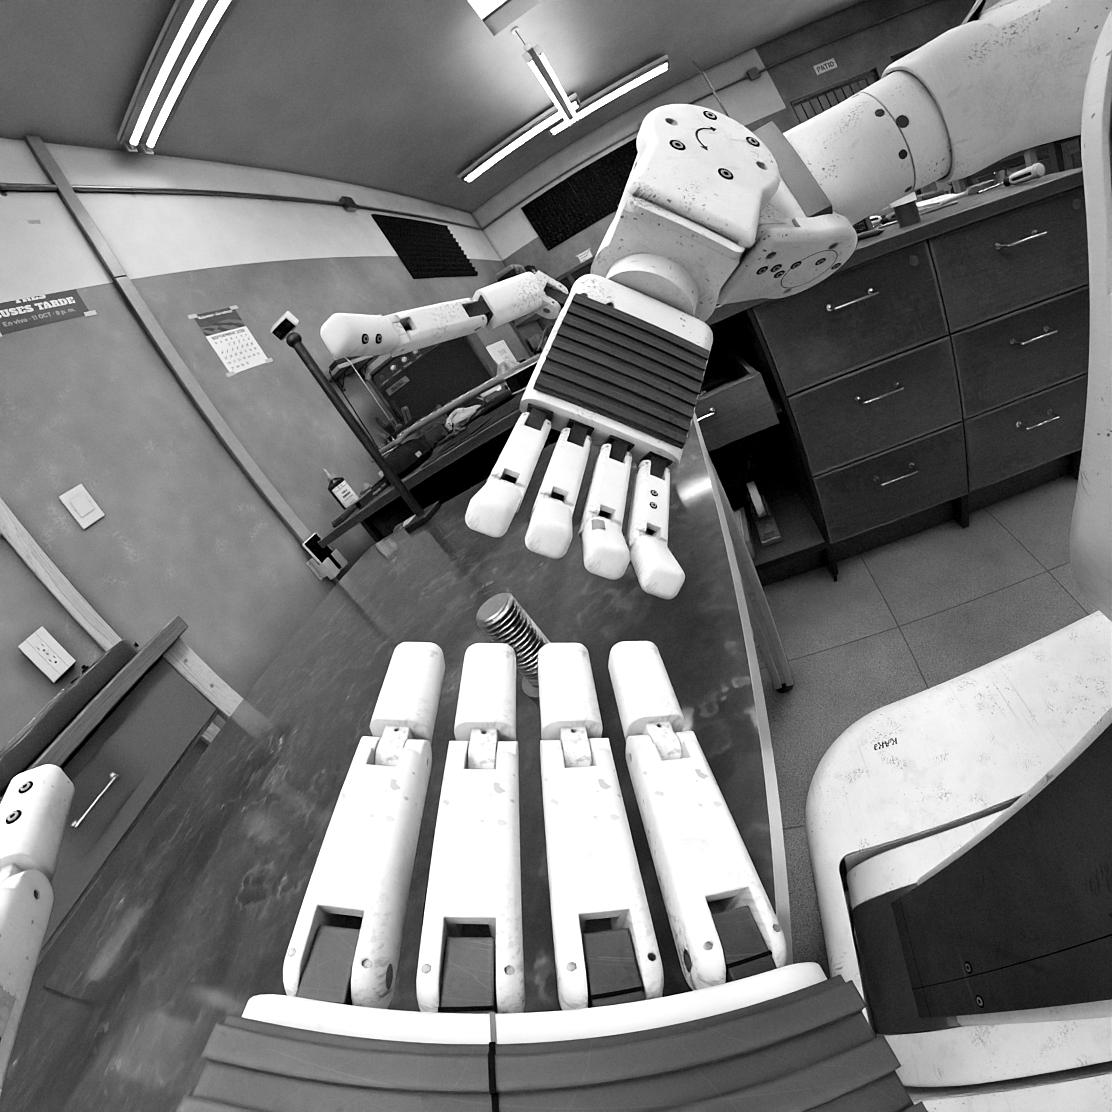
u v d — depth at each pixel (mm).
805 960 447
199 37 641
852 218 204
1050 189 397
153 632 851
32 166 587
